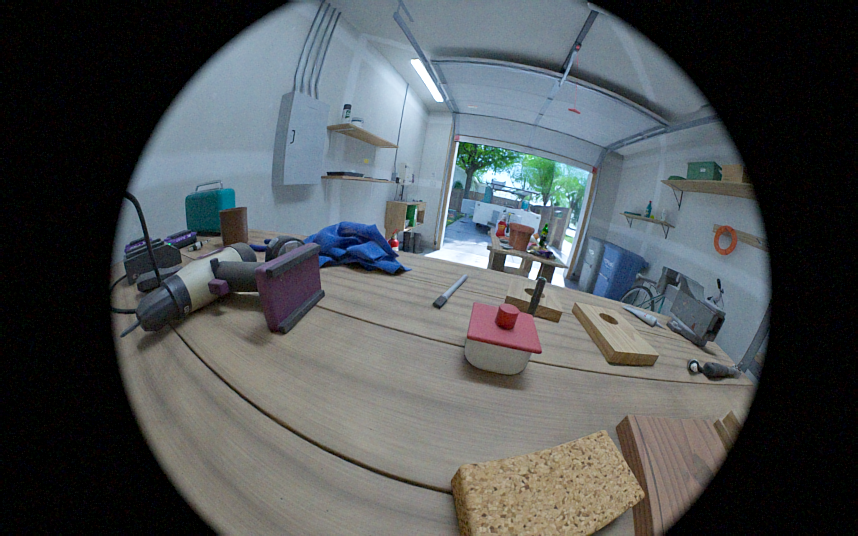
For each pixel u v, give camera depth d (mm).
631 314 392
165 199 442
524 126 2757
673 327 339
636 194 2455
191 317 172
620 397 176
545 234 1940
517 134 2928
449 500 94
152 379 83
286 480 82
